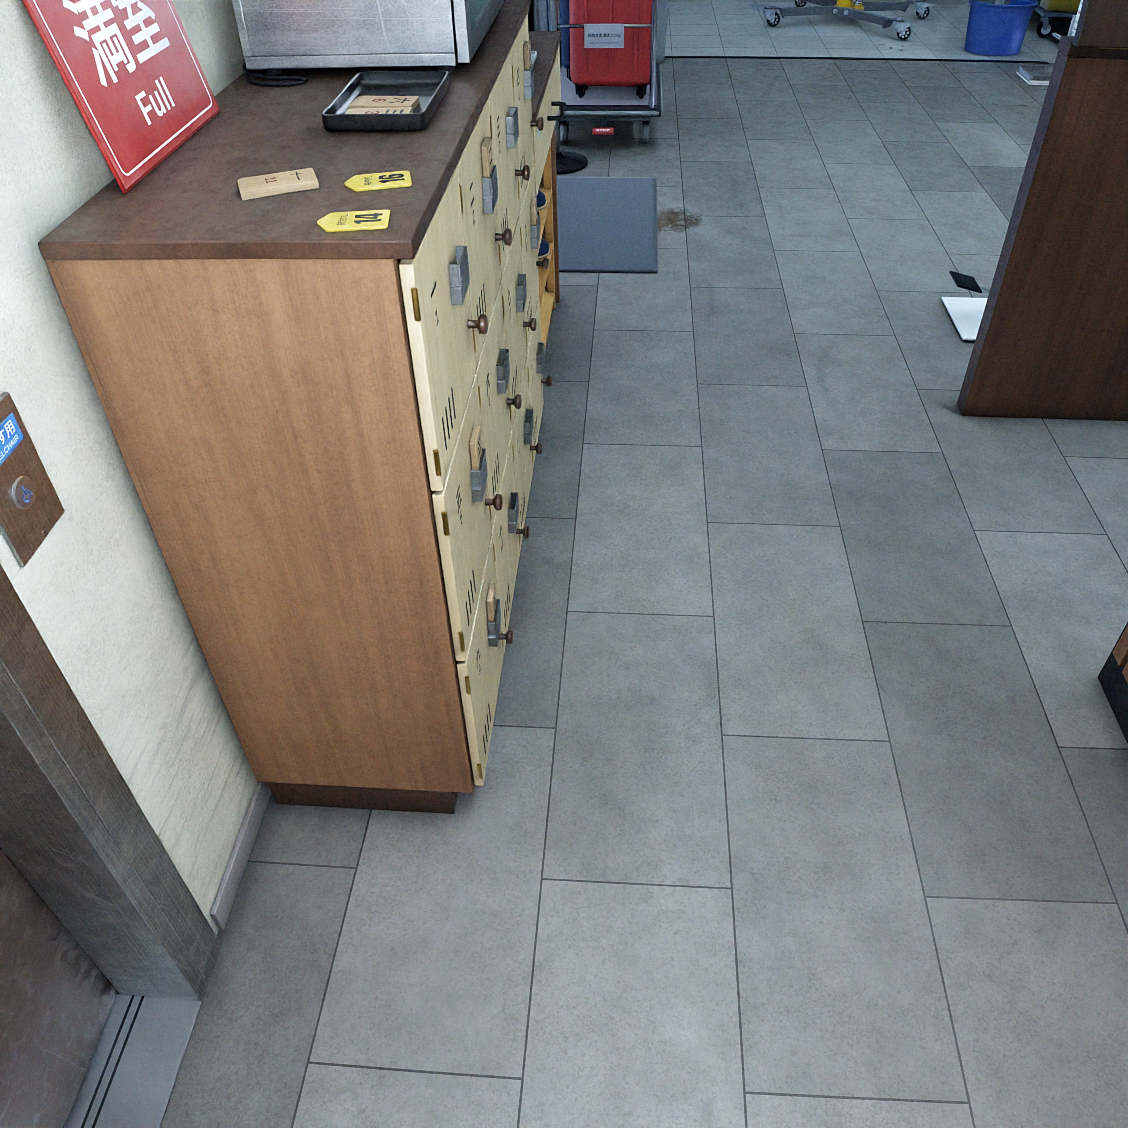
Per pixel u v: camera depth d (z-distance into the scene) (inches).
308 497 43.44
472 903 56.59
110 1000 51.58
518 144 66.07
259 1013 51.76
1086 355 89.52
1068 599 75.00
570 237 130.32
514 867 58.36
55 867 42.68
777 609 74.91
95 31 38.11
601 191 143.31
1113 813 60.07
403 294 36.58
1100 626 72.67
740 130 165.02
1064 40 72.80
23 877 43.66
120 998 52.27
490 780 63.28
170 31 43.78
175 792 49.68
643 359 104.89
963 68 195.36
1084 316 86.85
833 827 59.96
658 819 60.73
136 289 36.77
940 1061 49.03
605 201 140.18
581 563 79.52
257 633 50.11
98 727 42.04
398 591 47.19
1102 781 61.95
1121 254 82.57
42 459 37.33
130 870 44.21
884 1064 49.02
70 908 45.47
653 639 72.75
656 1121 47.26
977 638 72.04
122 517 43.63
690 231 131.51
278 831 60.58
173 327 37.83
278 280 36.13
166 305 37.17
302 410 40.17
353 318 37.03
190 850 51.59
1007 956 53.21
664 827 60.28
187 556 46.59
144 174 40.49
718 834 59.80
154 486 43.64
